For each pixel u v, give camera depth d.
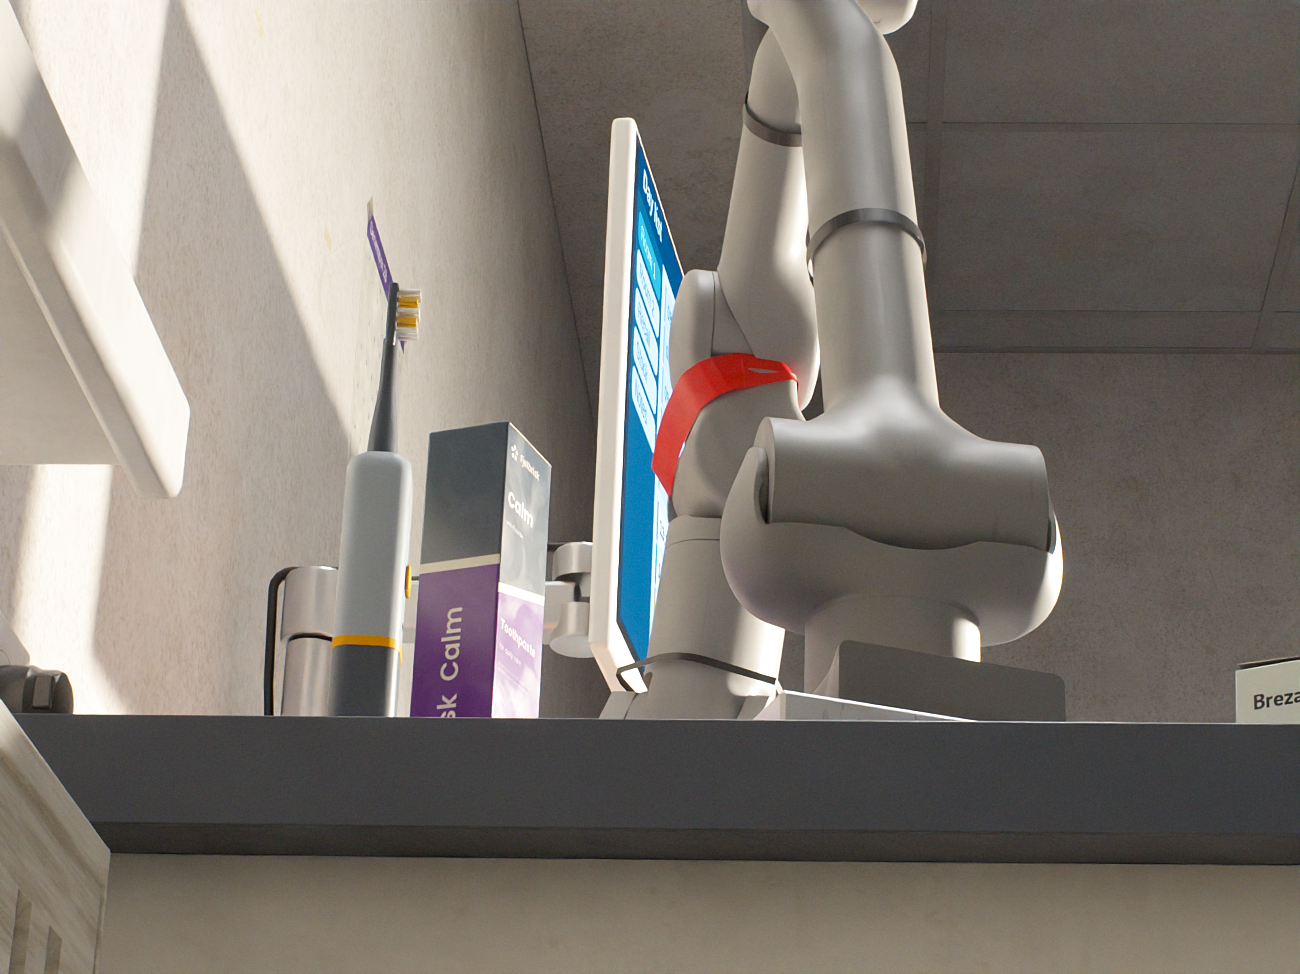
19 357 1.096
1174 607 5.077
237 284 1.878
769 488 1.077
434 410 2.746
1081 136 4.625
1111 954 0.967
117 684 1.581
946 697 1.023
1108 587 5.096
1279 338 5.212
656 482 1.703
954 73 4.472
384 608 1.196
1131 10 4.308
